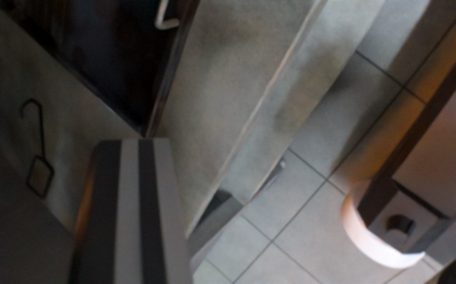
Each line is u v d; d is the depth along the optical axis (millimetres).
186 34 319
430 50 671
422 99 715
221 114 337
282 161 955
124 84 387
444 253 632
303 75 605
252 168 744
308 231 1015
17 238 623
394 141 783
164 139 73
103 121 445
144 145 70
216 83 327
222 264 1290
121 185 58
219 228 732
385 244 666
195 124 360
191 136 370
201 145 367
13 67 529
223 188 813
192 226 442
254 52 294
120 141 71
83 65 415
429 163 568
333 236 974
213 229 725
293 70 611
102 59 392
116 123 431
